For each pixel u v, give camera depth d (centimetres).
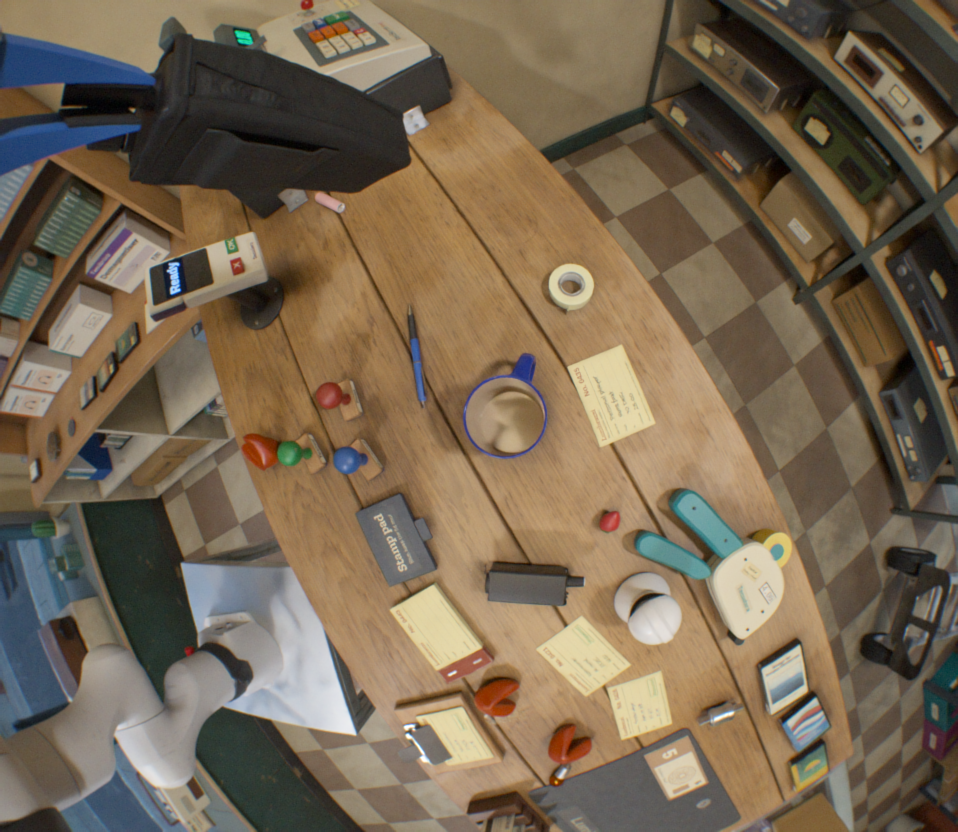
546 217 50.9
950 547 90.4
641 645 40.3
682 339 45.4
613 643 41.0
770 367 127.4
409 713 42.2
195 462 153.9
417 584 46.5
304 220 58.2
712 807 31.3
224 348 57.3
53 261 62.8
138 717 29.1
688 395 44.3
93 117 7.6
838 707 30.7
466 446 48.1
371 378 51.7
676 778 34.3
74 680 69.8
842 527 110.7
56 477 86.7
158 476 150.4
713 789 32.4
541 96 116.6
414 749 39.2
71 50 5.0
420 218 54.2
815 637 35.0
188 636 132.8
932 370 70.0
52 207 49.7
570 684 41.0
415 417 49.8
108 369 82.0
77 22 26.2
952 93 32.7
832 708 31.1
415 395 50.2
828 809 20.8
